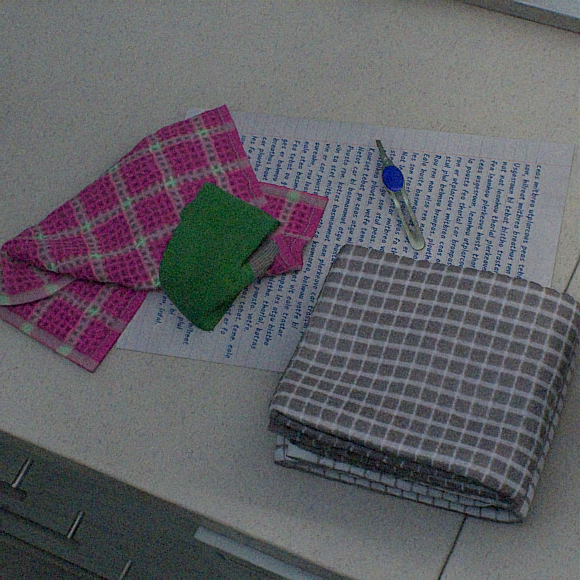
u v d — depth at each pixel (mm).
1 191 1107
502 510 910
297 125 1084
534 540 910
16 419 1015
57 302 1048
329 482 952
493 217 1018
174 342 1019
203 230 1031
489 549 912
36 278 1053
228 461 972
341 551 929
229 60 1124
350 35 1114
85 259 1037
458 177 1038
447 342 906
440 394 894
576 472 925
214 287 992
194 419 990
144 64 1137
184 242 1028
